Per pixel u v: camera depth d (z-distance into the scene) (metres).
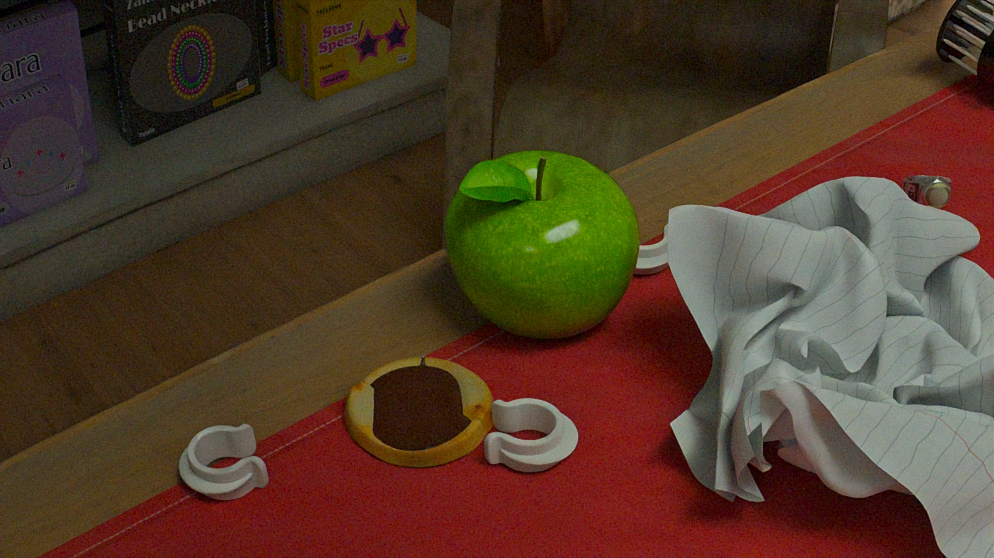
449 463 0.430
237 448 0.405
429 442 0.427
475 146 1.847
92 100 2.058
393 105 2.238
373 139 2.243
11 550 0.340
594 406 0.470
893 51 0.791
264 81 2.212
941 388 0.451
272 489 0.399
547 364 0.488
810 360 0.467
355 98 2.202
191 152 1.961
